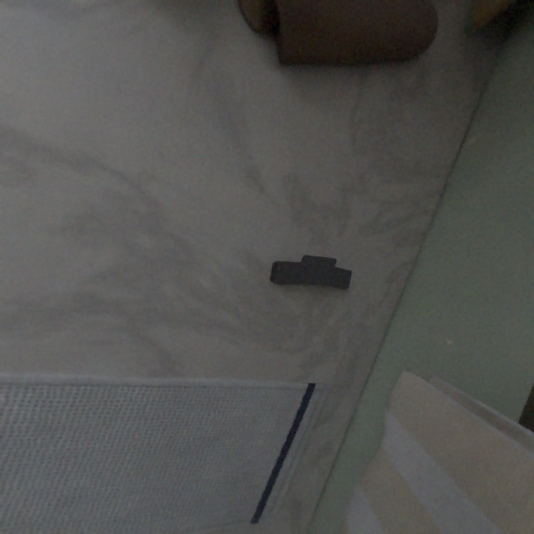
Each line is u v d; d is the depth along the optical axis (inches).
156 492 7.09
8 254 5.35
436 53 8.82
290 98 7.14
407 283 9.83
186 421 7.14
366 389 9.65
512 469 3.77
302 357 8.41
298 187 7.57
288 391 8.27
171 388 6.87
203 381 7.17
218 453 7.64
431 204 9.67
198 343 7.08
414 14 6.78
